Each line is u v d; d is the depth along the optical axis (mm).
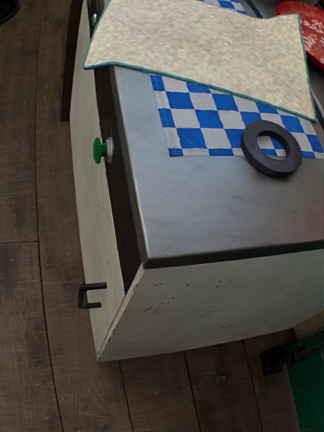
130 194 430
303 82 568
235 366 1146
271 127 482
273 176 459
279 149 483
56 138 1398
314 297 770
